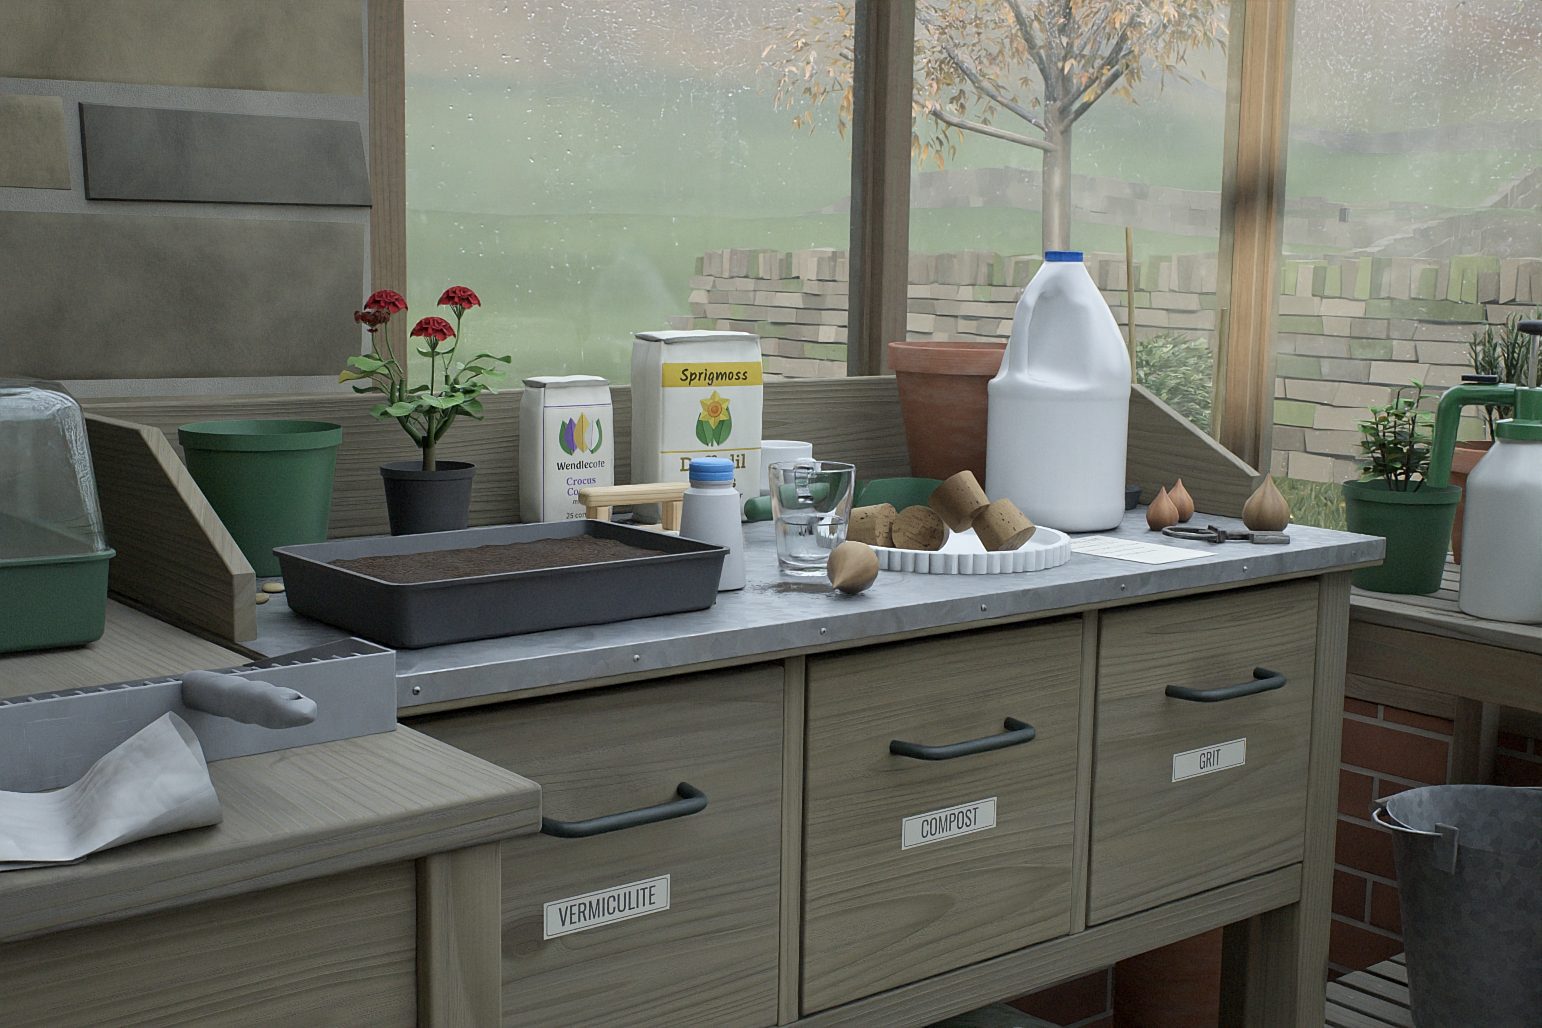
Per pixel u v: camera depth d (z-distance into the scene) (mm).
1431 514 2067
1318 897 2024
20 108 1641
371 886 971
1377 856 2657
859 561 1562
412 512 1735
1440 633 1948
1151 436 2184
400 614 1320
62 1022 876
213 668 1264
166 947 904
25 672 1243
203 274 1760
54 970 871
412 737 1095
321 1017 962
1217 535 1902
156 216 1731
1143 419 2191
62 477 1615
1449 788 2318
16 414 1667
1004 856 1700
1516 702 1888
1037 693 1703
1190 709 1847
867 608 1521
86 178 1684
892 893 1615
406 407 1706
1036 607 1640
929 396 2116
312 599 1421
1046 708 1713
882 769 1590
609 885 1423
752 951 1522
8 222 1646
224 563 1351
